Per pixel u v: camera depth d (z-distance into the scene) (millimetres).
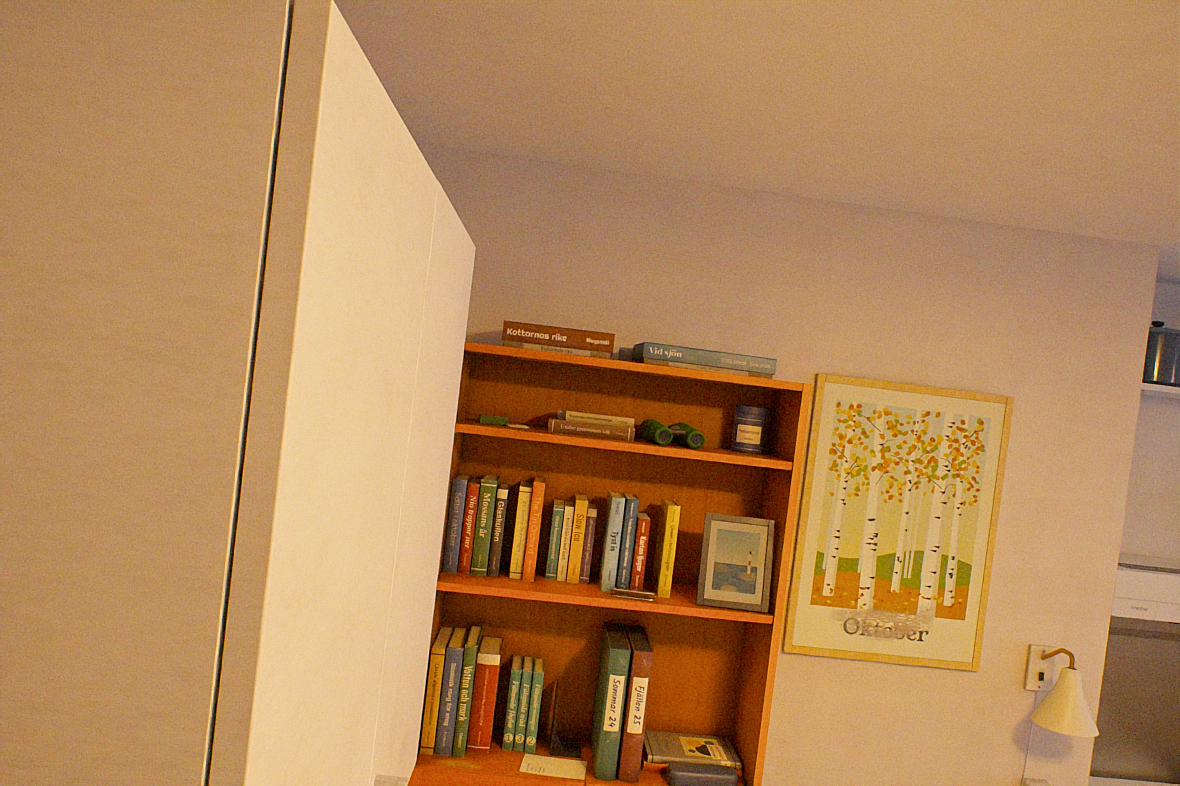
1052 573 2458
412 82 1812
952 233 2408
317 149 445
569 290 2341
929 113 1634
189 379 441
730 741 2390
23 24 430
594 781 2099
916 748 2447
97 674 442
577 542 2210
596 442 2070
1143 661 2991
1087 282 2439
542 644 2346
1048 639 2464
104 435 439
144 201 437
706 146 2015
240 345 442
